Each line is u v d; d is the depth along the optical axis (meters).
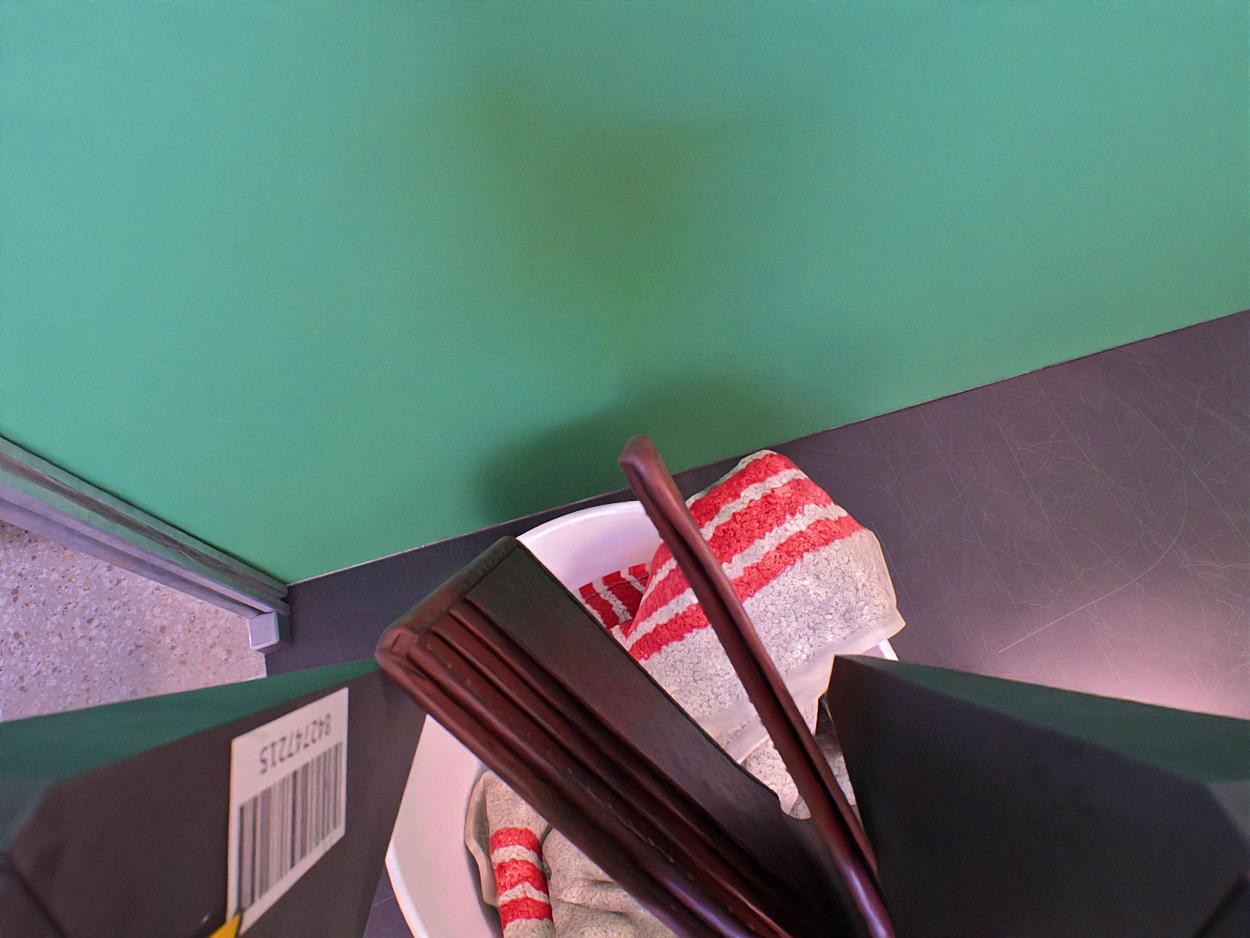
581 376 0.351
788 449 0.488
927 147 0.272
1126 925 0.055
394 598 0.472
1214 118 0.301
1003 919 0.073
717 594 0.115
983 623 0.439
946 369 0.456
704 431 0.442
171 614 1.307
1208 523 0.450
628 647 0.337
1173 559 0.444
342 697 0.096
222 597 0.423
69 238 0.209
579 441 0.410
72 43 0.164
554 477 0.443
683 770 0.160
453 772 0.370
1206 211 0.367
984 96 0.256
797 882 0.153
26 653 1.301
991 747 0.076
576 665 0.163
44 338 0.240
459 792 0.375
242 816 0.071
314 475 0.366
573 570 0.380
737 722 0.300
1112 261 0.388
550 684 0.145
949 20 0.224
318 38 0.179
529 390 0.349
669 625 0.316
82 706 1.259
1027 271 0.374
